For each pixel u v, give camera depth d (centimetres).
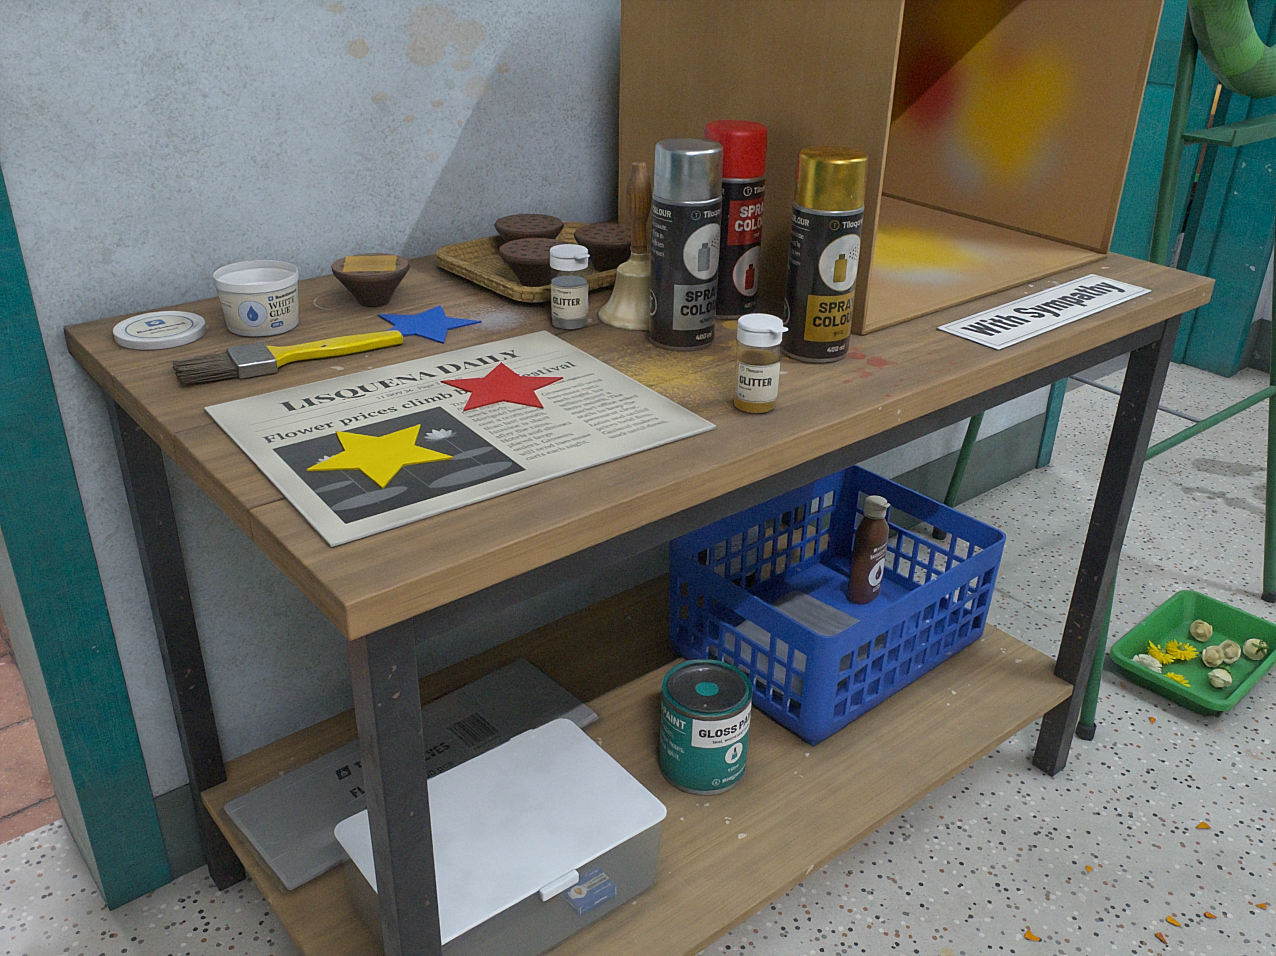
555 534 81.0
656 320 110.4
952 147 153.5
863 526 170.1
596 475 87.6
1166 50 289.6
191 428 93.6
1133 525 235.6
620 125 135.5
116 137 110.5
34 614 122.8
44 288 111.6
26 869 149.5
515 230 130.1
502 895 111.9
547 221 133.8
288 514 81.4
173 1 109.2
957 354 111.5
